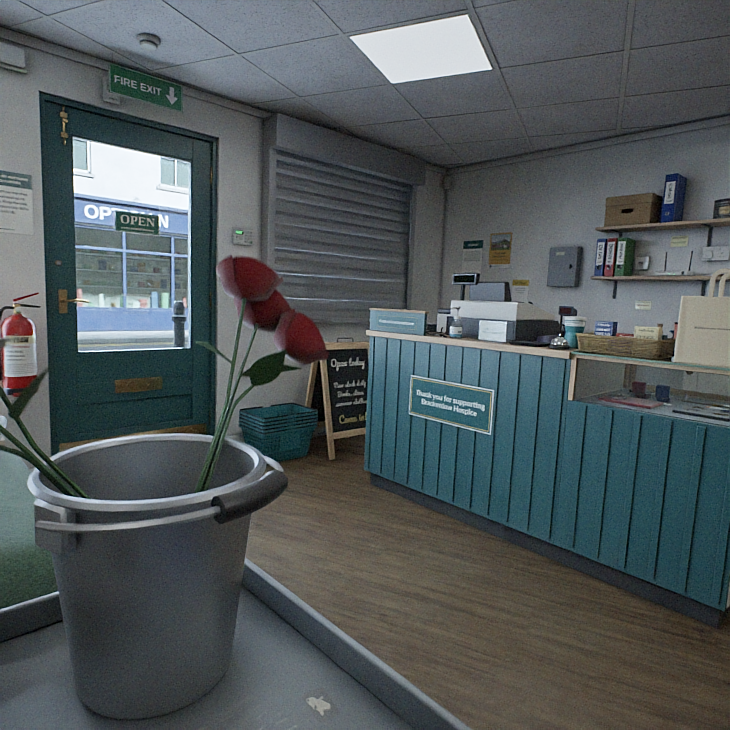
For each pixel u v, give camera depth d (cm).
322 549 227.8
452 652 164.5
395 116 348.1
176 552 27.6
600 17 219.6
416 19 227.1
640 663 163.1
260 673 33.4
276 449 339.0
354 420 367.9
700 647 172.1
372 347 296.6
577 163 391.7
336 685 32.6
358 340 429.7
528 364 226.1
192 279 332.7
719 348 175.4
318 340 42.4
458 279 269.6
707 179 331.5
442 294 491.9
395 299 444.2
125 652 28.1
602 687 152.1
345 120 359.8
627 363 196.1
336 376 361.8
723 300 173.9
